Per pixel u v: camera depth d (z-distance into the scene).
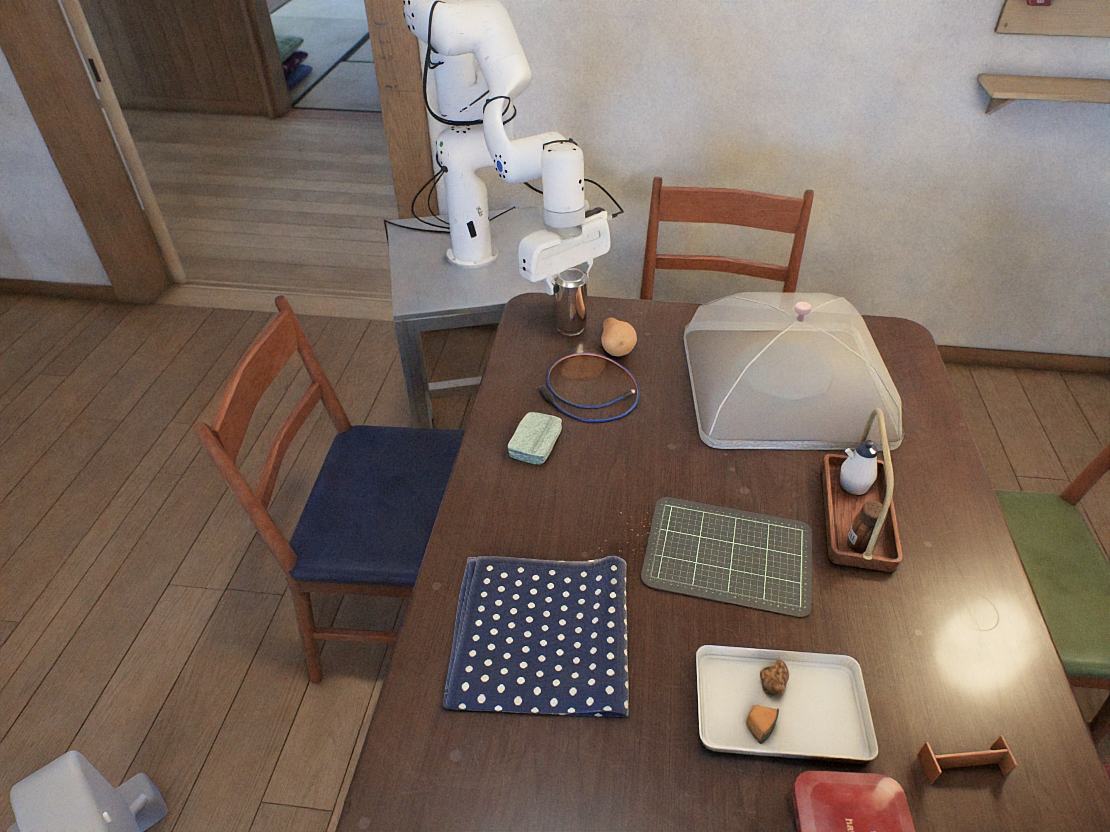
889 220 2.374
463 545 1.139
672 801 0.869
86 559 2.040
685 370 1.453
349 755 1.654
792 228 1.931
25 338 2.773
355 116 4.368
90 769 1.027
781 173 2.314
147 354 2.706
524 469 1.257
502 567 1.100
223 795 1.591
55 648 1.843
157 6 4.030
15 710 1.726
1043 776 0.891
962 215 2.336
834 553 1.101
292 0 6.213
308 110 4.433
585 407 1.367
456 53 1.367
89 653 1.833
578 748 0.913
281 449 1.508
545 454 1.256
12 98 2.444
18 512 2.160
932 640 1.024
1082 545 1.494
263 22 4.064
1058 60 2.023
